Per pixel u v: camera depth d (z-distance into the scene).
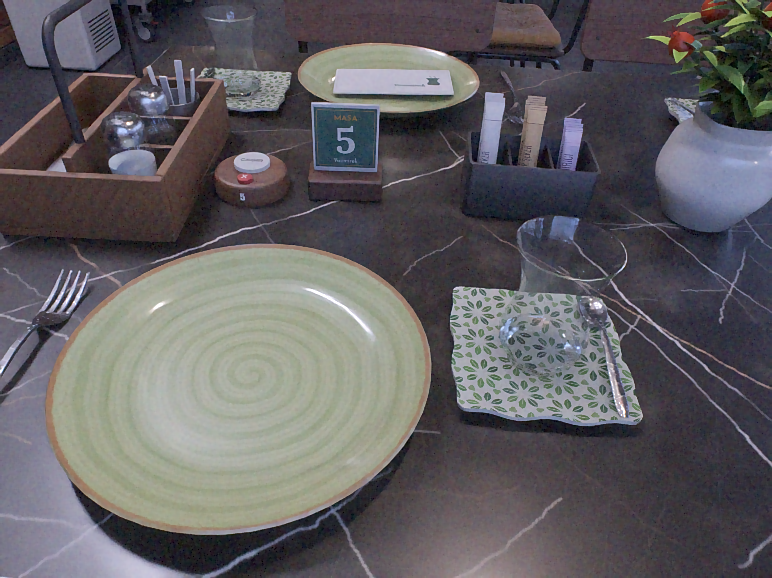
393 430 0.324
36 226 0.472
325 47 3.028
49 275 0.442
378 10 1.073
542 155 0.549
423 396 0.337
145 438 0.328
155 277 0.410
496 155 0.525
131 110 0.493
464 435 0.348
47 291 0.428
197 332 0.394
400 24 1.085
